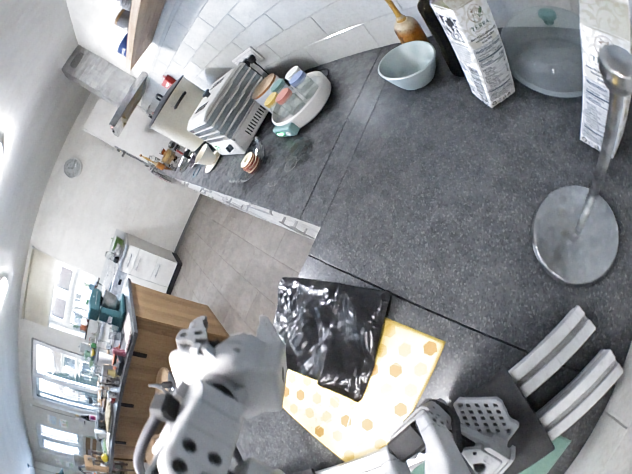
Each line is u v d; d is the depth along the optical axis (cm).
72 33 109.8
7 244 150.4
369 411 34.6
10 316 180.5
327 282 49.1
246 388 12.6
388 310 40.4
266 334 17.7
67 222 274.8
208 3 74.3
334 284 47.6
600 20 8.6
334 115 72.2
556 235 24.9
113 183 312.8
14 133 102.8
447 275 35.9
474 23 26.1
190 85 121.6
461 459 11.5
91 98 259.4
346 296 44.0
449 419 17.9
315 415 40.3
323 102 75.2
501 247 31.4
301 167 72.9
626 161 18.1
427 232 40.9
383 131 56.5
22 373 216.0
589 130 21.6
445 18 28.6
